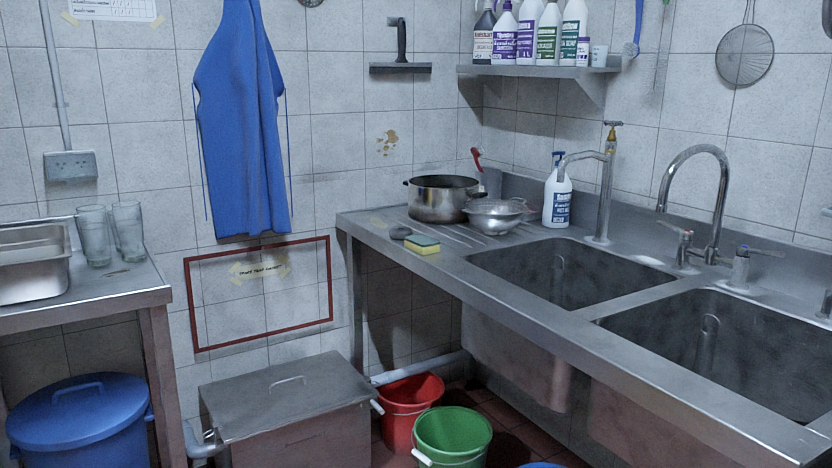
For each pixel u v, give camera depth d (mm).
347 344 2233
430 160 2210
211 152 1746
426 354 2459
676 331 1397
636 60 1651
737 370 1371
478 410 2375
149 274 1446
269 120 1732
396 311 2315
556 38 1779
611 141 1642
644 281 1561
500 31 1943
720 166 1367
